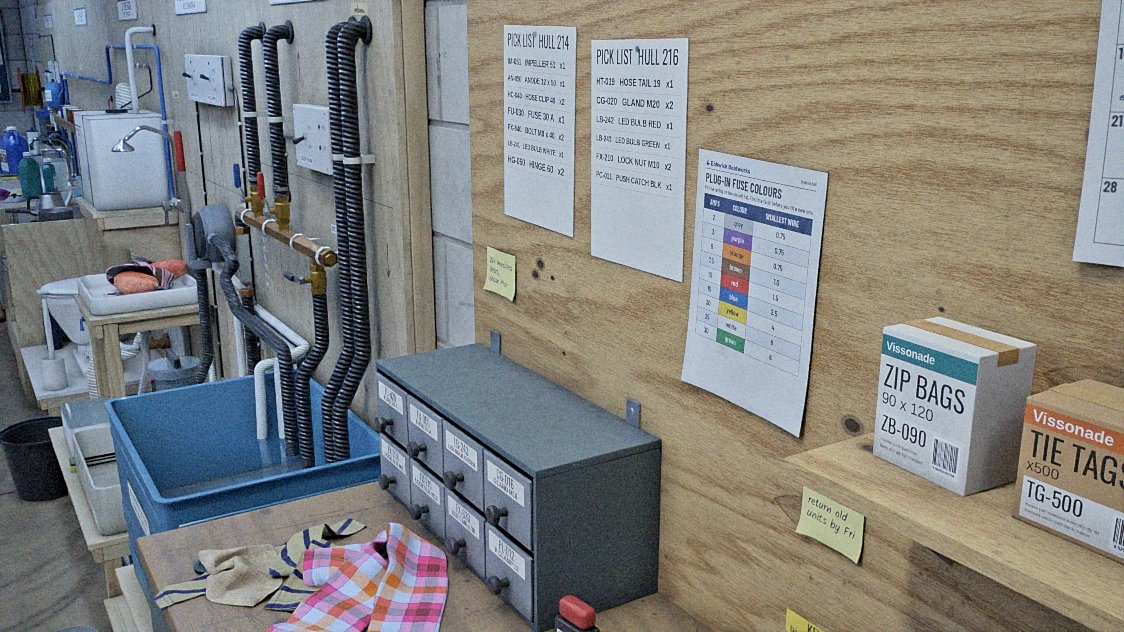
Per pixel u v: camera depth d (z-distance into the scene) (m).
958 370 0.807
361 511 1.679
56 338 4.647
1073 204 0.826
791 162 1.091
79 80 5.618
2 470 4.080
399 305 2.020
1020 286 0.877
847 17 0.998
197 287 3.290
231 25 2.790
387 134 1.949
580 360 1.524
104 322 3.302
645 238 1.335
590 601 1.367
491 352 1.753
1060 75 0.820
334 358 2.425
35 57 8.190
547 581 1.319
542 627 1.332
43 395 4.068
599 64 1.369
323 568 1.437
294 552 1.505
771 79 1.099
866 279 1.024
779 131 1.100
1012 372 0.813
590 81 1.397
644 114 1.299
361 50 2.002
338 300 2.339
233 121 2.916
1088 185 0.807
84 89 5.496
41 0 6.826
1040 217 0.852
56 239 4.674
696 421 1.299
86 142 3.687
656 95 1.272
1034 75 0.839
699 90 1.203
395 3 1.849
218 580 1.416
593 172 1.419
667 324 1.323
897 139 0.967
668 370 1.336
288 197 2.446
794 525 1.168
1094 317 0.824
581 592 1.354
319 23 2.186
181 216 3.742
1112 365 0.817
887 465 0.881
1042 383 0.872
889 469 0.873
